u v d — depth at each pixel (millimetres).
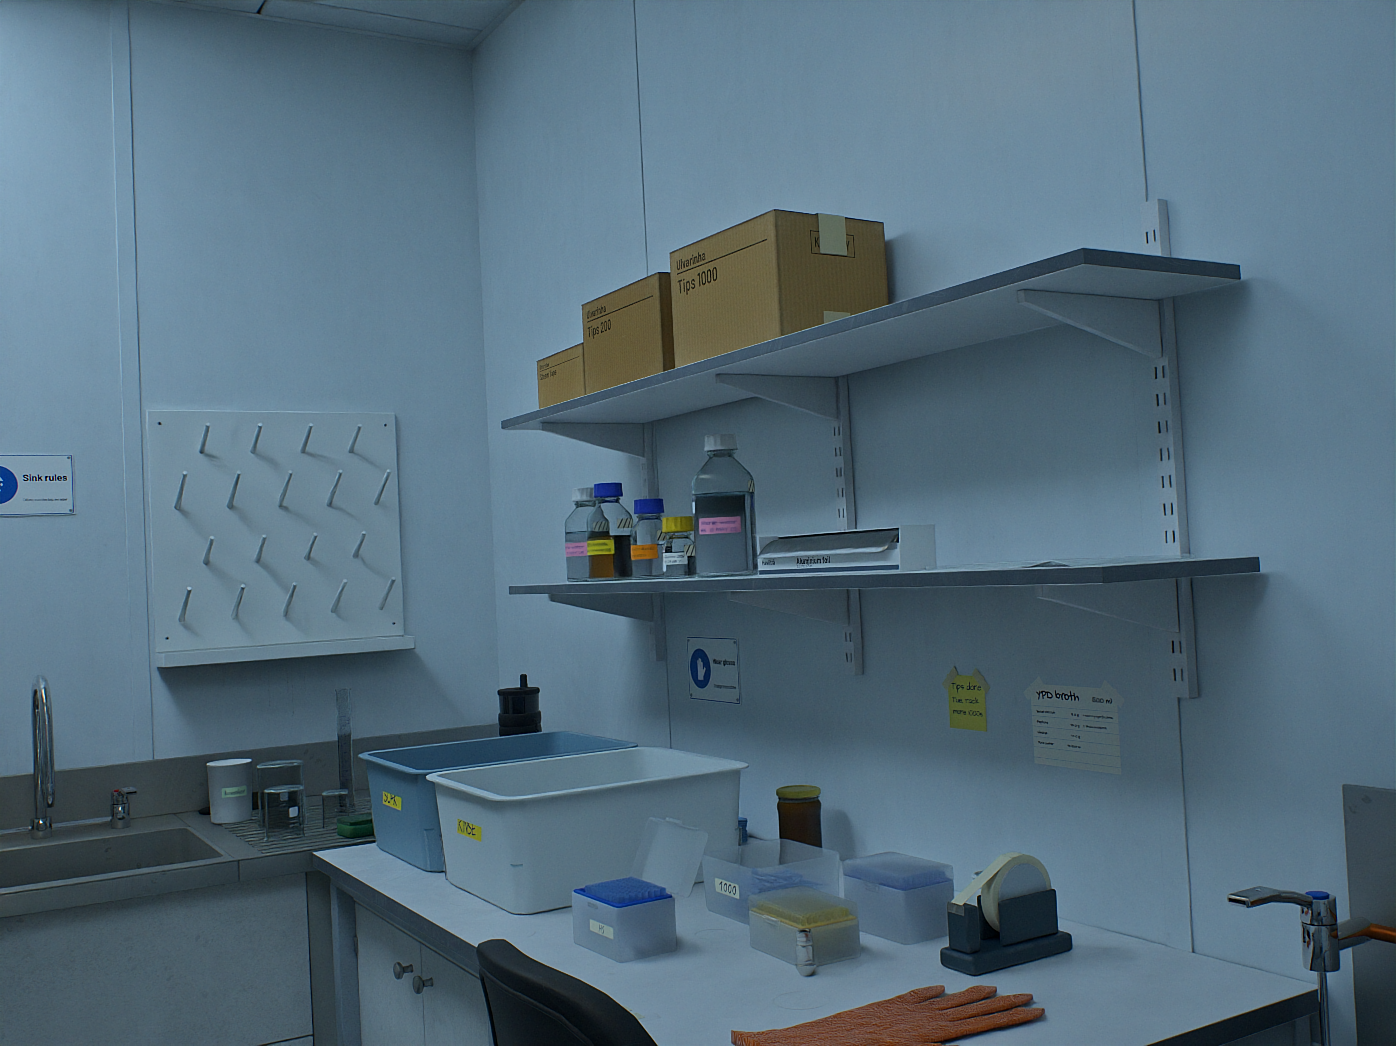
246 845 2557
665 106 2605
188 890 2402
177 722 2990
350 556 3193
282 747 3087
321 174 3222
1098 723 1713
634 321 2246
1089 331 1545
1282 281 1473
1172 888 1616
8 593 2834
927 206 1967
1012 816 1849
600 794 1983
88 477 2926
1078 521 1734
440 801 2147
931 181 1958
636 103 2696
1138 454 1644
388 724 3231
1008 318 1671
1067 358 1743
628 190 2741
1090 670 1723
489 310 3373
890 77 2030
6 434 2849
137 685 2949
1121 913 1688
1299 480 1461
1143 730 1652
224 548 3049
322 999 2523
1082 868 1742
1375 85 1374
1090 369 1711
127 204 2994
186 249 3056
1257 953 1520
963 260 1905
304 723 3131
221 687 3042
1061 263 1397
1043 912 1614
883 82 2045
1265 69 1483
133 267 2993
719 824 2088
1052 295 1505
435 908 1998
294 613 3120
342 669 3182
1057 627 1770
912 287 2000
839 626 2174
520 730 2861
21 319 2876
